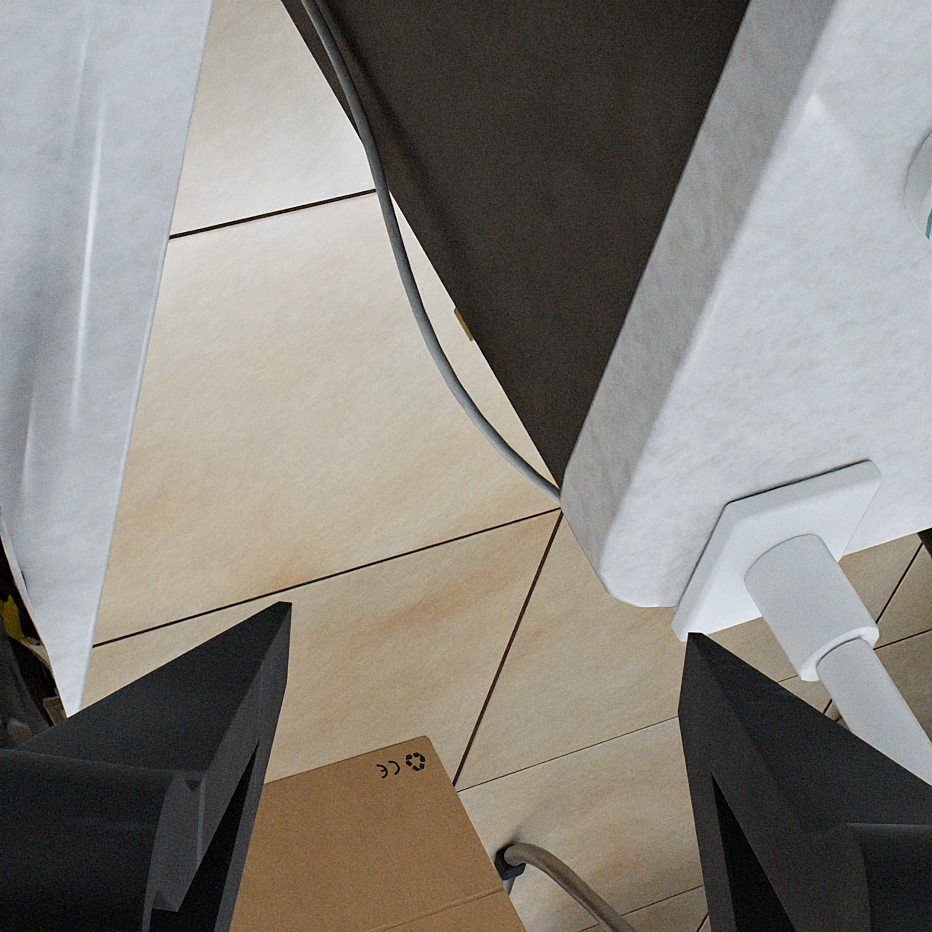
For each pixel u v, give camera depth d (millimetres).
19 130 473
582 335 719
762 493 723
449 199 778
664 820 3160
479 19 737
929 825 224
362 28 809
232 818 265
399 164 805
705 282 635
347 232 1938
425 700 2606
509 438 2281
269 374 2035
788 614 727
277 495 2179
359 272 1985
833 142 602
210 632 2304
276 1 1706
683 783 3096
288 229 1902
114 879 213
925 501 781
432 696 2606
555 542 2473
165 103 485
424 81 777
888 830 221
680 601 753
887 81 593
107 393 548
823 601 724
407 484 2262
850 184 620
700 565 738
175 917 256
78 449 558
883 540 788
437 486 2289
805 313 658
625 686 2803
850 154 609
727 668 277
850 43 574
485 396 2209
